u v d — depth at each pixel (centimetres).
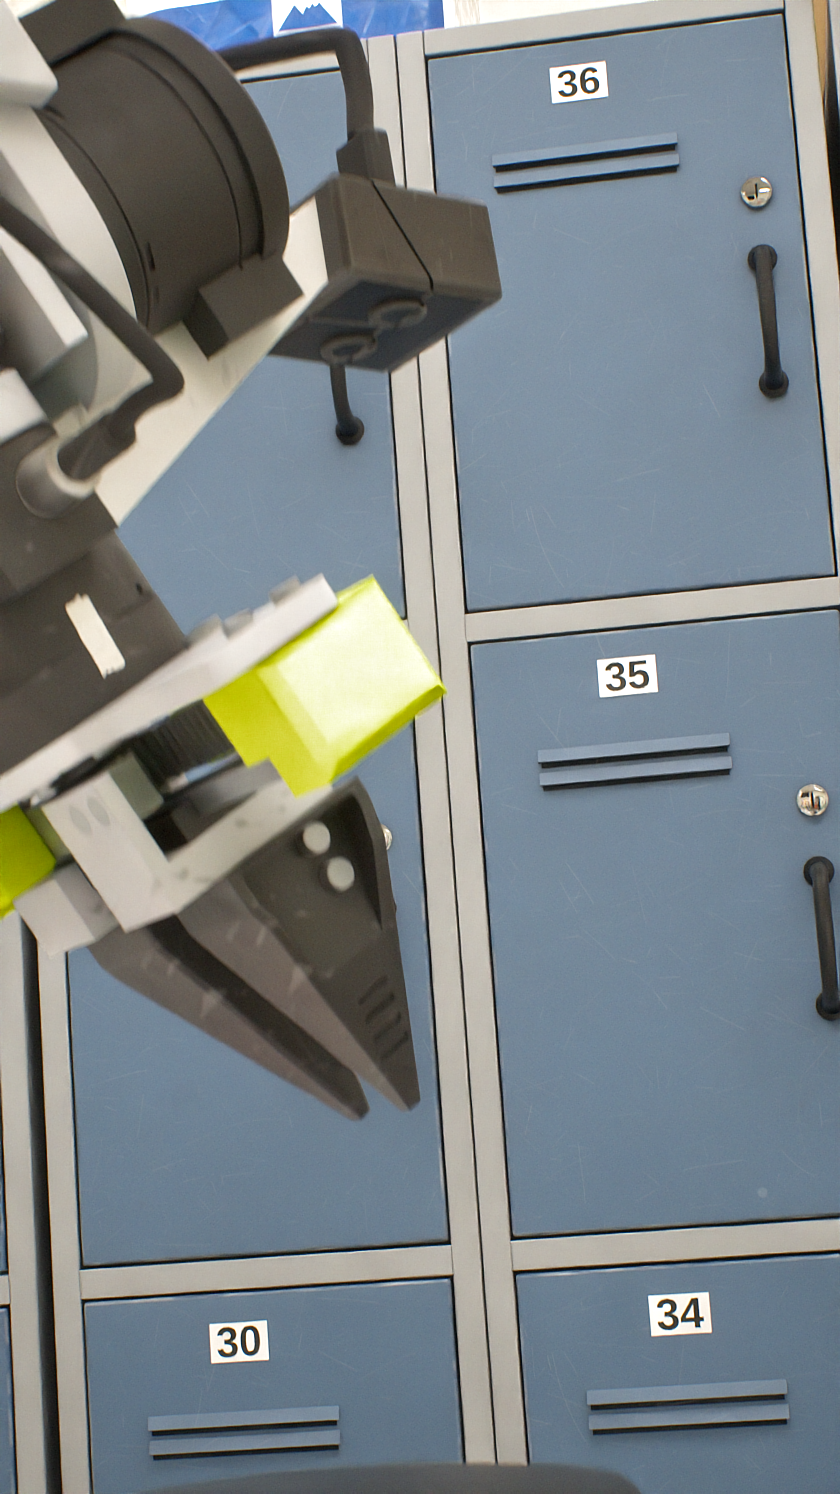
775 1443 172.9
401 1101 49.8
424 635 184.2
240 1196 180.5
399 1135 179.5
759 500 182.0
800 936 177.3
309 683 42.3
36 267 47.3
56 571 46.5
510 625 183.3
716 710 180.3
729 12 187.2
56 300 47.4
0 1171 183.4
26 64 46.5
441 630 184.0
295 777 43.0
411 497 185.7
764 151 185.4
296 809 47.7
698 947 178.2
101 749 47.7
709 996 177.7
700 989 177.8
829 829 178.0
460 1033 179.8
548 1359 175.9
